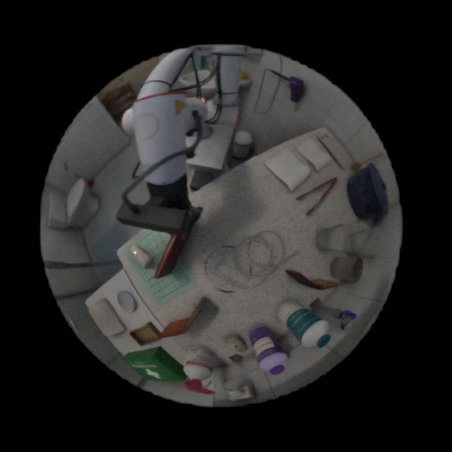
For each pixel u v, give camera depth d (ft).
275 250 1.456
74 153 2.680
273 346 0.865
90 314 1.146
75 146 2.459
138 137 0.486
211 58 1.926
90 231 4.435
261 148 4.318
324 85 0.811
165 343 1.284
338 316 0.821
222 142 2.107
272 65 1.244
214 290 1.399
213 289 1.401
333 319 0.937
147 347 1.256
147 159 0.562
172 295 1.380
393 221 0.795
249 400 0.363
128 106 5.072
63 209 2.923
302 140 1.674
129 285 1.392
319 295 1.370
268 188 1.552
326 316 1.074
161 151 0.544
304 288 1.390
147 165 0.588
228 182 1.559
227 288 1.403
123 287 1.385
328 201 1.538
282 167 1.571
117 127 3.670
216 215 1.507
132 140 5.031
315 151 1.630
